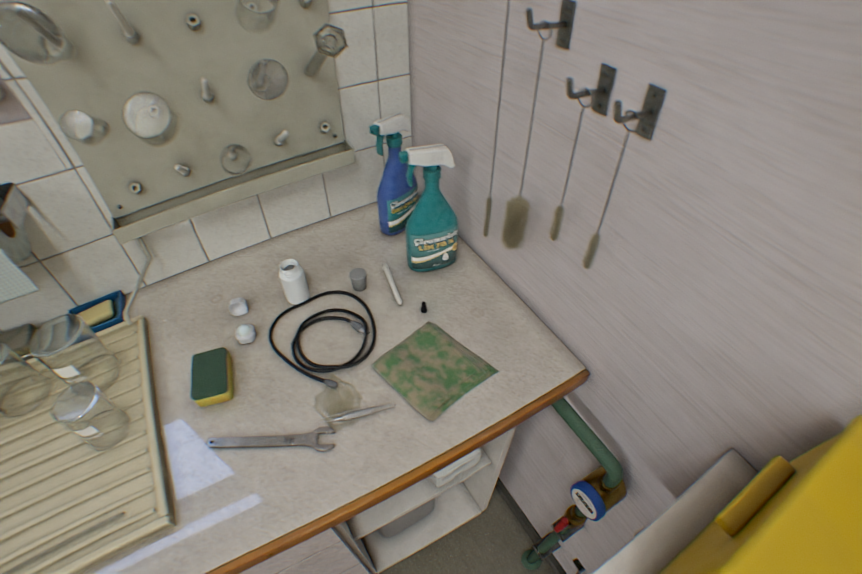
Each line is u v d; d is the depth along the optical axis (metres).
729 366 0.460
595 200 0.566
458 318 0.803
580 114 0.529
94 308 0.788
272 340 0.762
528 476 1.128
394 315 0.810
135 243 0.798
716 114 0.372
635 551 0.412
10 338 0.722
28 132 0.587
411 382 0.690
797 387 0.391
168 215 0.744
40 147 0.606
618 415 0.686
